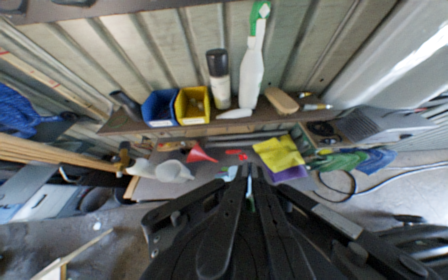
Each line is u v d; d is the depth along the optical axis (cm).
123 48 31.5
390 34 25.4
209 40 30.8
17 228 116.8
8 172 64.1
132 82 40.7
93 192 113.4
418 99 39.8
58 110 50.9
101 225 113.2
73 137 71.5
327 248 5.4
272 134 68.8
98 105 49.5
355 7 26.9
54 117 48.8
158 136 76.3
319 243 5.7
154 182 57.5
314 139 56.3
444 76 33.0
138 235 106.0
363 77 33.4
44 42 29.5
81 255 99.9
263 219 5.1
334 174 128.6
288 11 26.6
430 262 61.5
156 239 5.3
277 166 56.5
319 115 36.8
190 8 25.5
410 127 41.2
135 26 27.7
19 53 31.4
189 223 7.0
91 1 23.5
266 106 41.9
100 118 57.2
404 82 36.5
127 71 37.1
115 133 39.0
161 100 45.8
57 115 49.2
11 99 37.5
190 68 37.2
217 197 8.7
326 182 123.8
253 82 29.8
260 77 29.1
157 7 24.6
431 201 106.7
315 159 61.7
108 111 51.4
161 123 37.0
